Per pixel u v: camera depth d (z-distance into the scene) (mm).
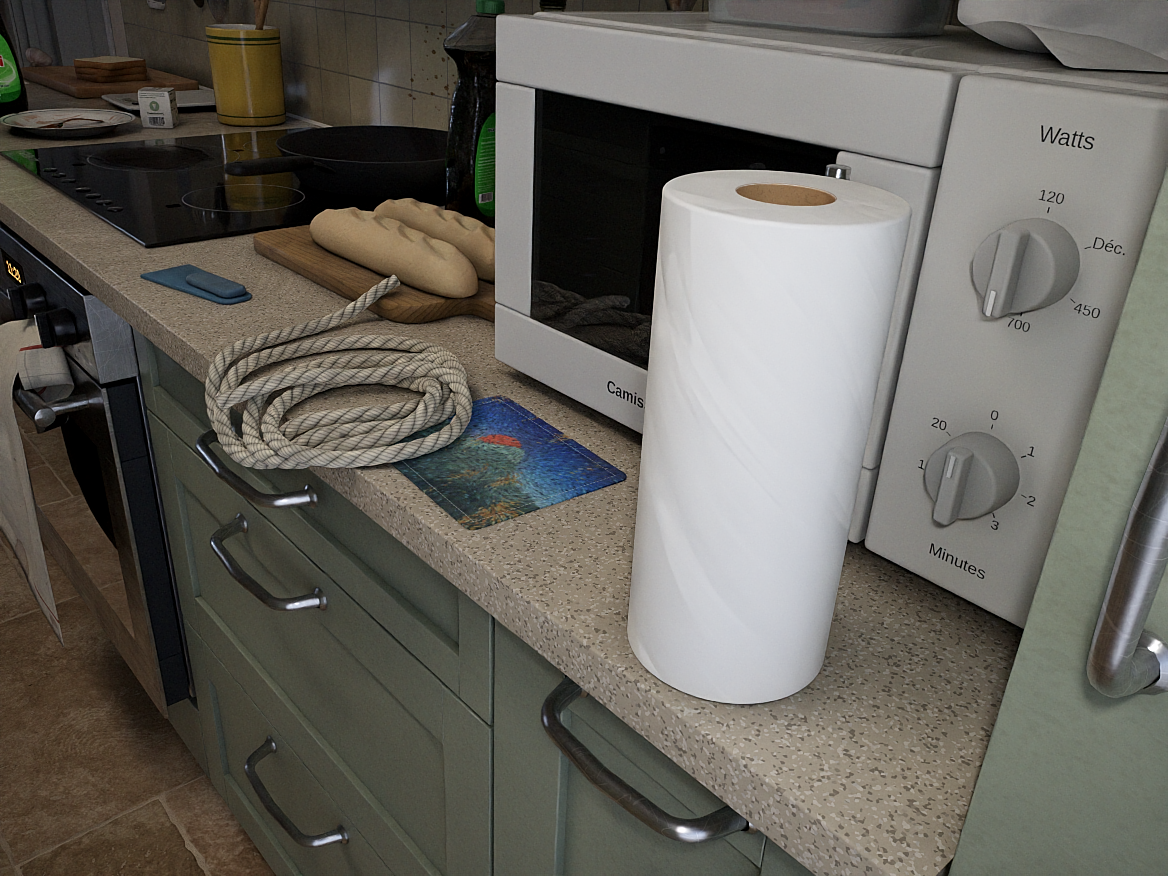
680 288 386
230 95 1716
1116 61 469
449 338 857
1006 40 542
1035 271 415
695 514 416
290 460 653
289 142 1371
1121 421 281
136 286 942
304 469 828
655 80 574
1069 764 323
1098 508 292
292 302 922
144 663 1290
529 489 622
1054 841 335
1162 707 294
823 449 397
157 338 878
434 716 745
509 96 678
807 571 425
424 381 721
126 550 1191
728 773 431
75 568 1483
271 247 1026
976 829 359
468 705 696
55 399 1230
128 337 1072
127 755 1609
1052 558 308
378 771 889
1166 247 260
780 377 378
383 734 855
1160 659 286
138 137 1611
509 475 637
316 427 678
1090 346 427
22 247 1172
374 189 1266
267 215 1179
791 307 365
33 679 1760
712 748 434
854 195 399
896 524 530
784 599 428
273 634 1010
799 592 429
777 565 418
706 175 422
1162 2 508
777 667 446
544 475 640
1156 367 270
